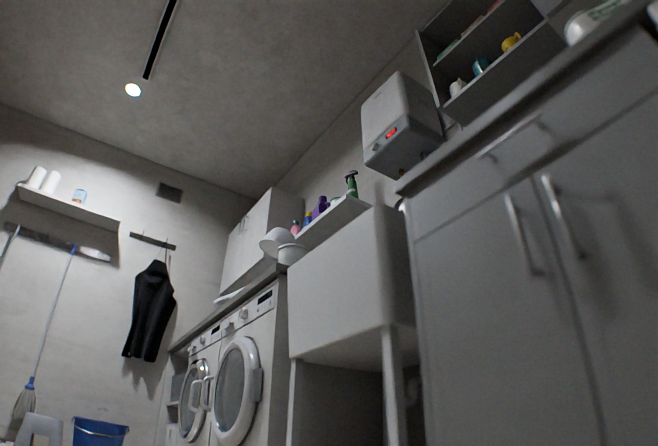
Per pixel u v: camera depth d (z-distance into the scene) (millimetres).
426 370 756
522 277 643
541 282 607
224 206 3726
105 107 2898
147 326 2724
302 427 1204
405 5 2225
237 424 1247
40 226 2593
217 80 2723
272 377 1237
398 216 1080
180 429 1808
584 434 451
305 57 2568
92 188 2997
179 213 3397
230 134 3196
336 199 2245
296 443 1083
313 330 1153
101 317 2585
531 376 561
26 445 1587
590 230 558
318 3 2229
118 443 2035
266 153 3396
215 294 3234
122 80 2681
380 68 2635
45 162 2828
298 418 1127
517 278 652
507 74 1322
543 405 524
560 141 658
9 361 2055
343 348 1105
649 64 528
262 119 3056
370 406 1396
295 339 1229
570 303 549
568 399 494
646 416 389
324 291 1164
